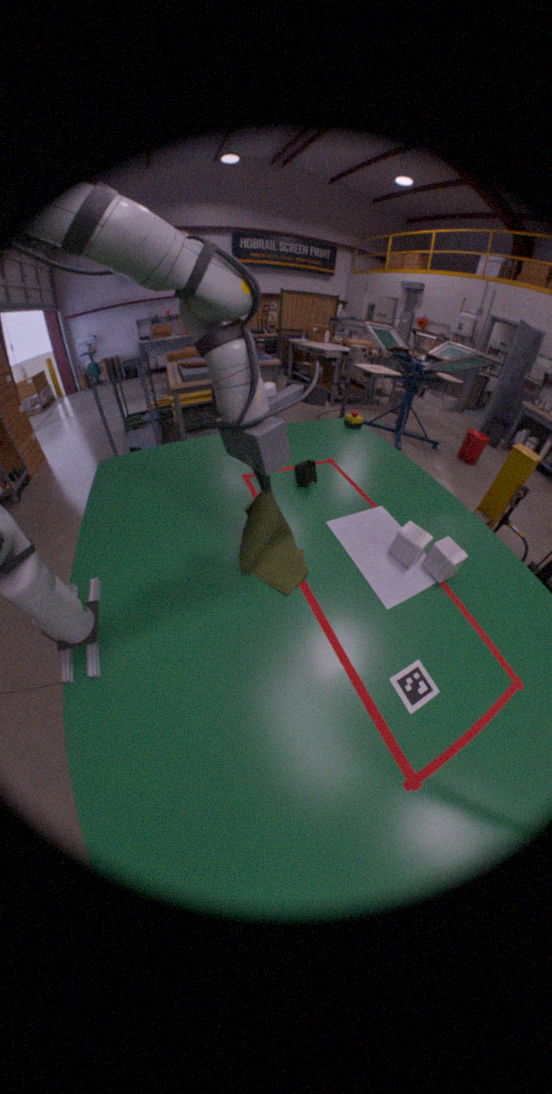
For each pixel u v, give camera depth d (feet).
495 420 10.487
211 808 0.839
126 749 0.985
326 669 1.450
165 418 9.550
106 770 0.869
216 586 1.830
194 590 1.791
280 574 1.919
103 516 2.260
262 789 0.941
